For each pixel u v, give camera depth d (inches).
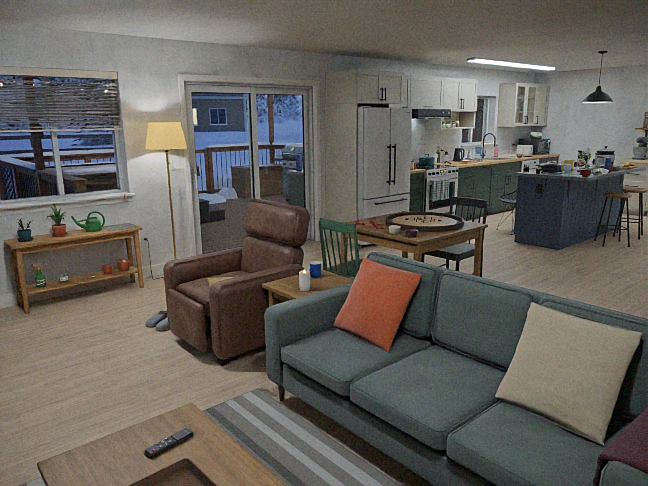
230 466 70.38
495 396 87.98
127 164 202.95
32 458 100.61
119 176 206.57
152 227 214.08
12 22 167.10
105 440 76.46
